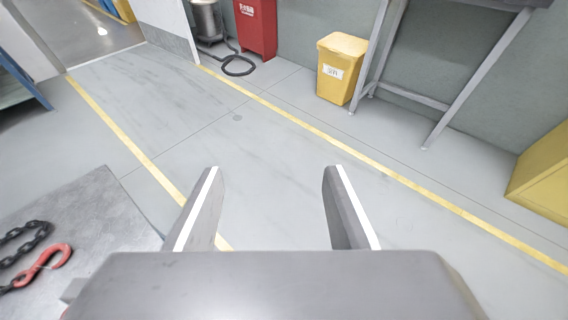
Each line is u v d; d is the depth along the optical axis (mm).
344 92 1780
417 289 52
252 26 2207
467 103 1540
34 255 563
